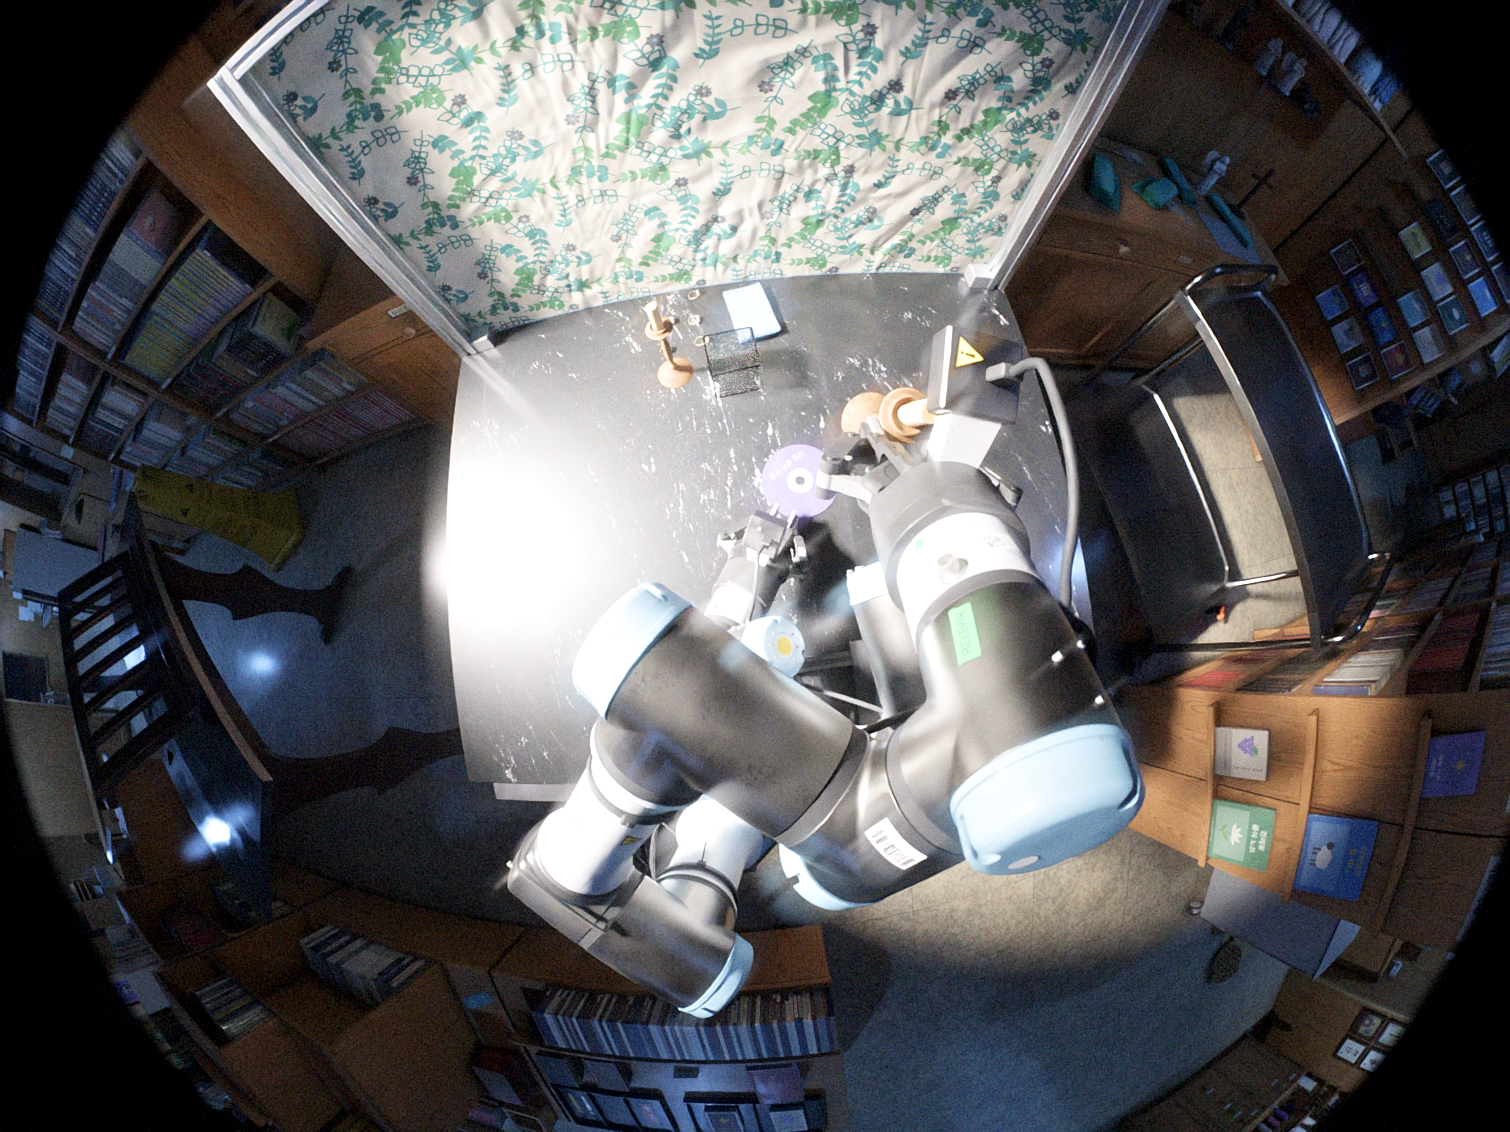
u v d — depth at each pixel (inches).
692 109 17.25
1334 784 18.79
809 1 11.32
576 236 24.70
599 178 20.63
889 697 11.83
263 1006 12.82
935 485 8.76
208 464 43.40
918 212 26.09
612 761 7.60
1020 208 24.51
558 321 31.89
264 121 5.92
